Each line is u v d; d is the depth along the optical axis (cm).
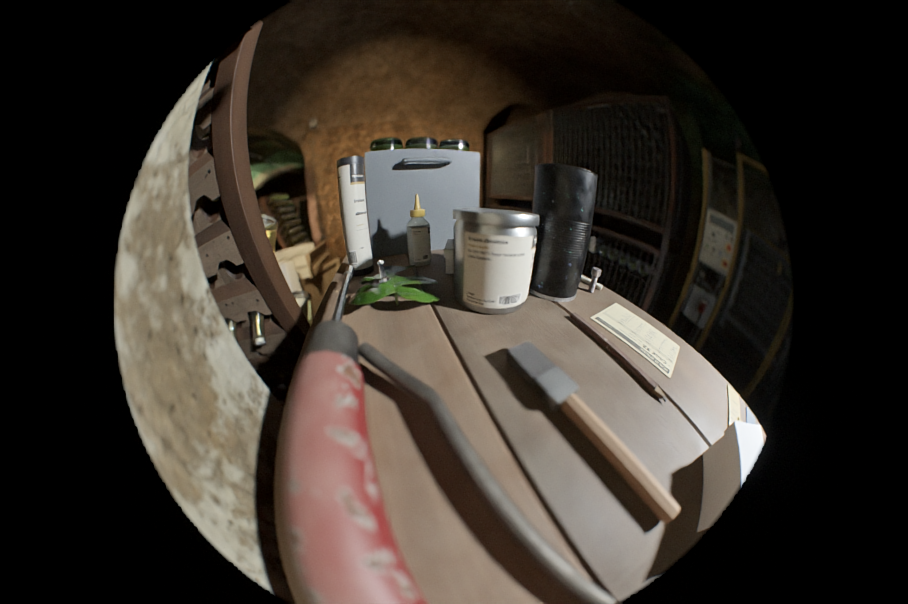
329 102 114.3
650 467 5.9
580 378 15.5
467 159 42.8
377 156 35.7
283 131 114.1
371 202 40.8
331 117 133.9
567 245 23.8
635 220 81.9
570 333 21.4
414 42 69.3
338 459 6.0
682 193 57.5
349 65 77.0
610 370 15.6
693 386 9.8
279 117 94.3
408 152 37.6
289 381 47.9
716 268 47.0
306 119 118.8
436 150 39.4
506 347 19.9
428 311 25.8
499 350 19.5
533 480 8.5
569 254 24.3
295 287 105.7
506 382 16.0
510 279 22.4
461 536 5.6
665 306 134.1
